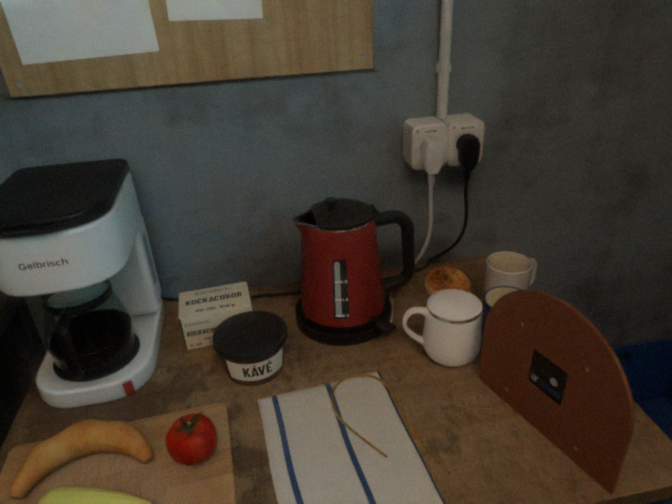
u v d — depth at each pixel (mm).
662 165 1149
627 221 1205
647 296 1329
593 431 644
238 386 843
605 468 642
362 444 728
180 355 918
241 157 971
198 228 1022
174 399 824
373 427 753
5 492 671
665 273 1303
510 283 932
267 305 1040
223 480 671
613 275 1275
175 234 1019
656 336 1405
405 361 877
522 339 715
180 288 1077
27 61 824
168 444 676
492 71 980
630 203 1182
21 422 797
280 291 1082
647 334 1395
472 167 976
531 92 1014
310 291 912
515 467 687
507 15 937
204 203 1000
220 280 1085
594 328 604
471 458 702
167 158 948
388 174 1041
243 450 731
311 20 871
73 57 833
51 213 691
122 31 828
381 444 726
